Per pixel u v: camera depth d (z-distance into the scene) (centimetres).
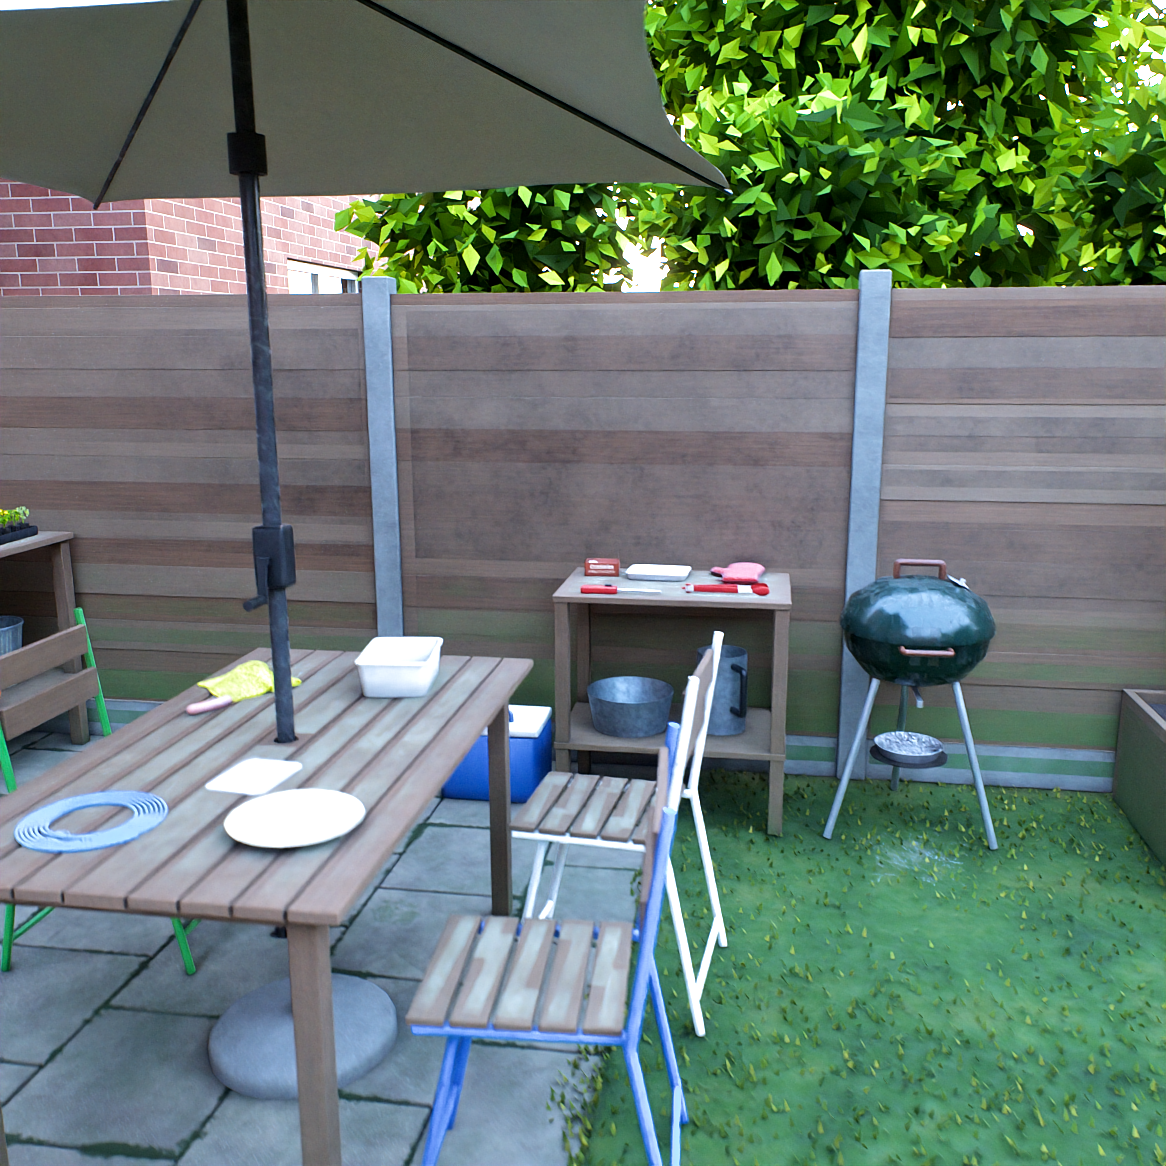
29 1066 245.8
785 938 298.2
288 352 406.4
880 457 379.5
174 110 264.7
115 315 414.1
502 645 418.1
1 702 402.0
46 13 208.8
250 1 225.8
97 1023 261.3
